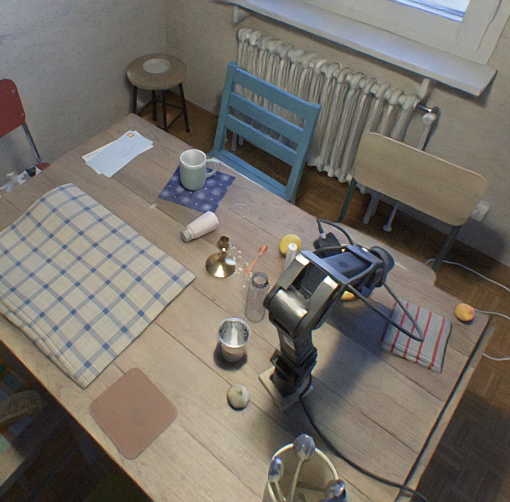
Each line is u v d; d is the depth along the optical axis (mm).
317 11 2147
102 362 1208
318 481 986
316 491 1011
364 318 1296
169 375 1191
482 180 1537
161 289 1330
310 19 2097
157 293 1322
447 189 1613
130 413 1127
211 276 1387
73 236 1456
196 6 2646
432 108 1980
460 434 1811
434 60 1875
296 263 879
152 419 1118
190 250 1449
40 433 1386
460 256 2363
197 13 2668
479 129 1992
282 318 868
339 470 1049
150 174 1669
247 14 2403
